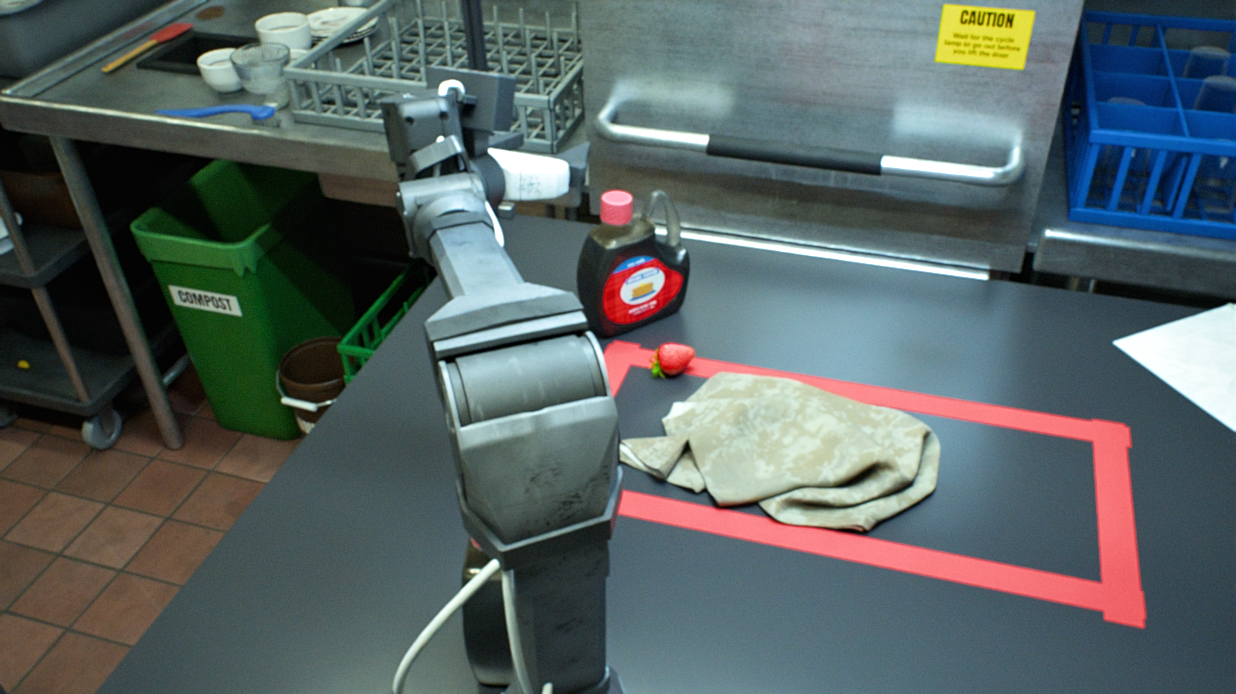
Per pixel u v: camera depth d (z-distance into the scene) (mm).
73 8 2200
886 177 1521
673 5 1469
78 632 2097
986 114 1425
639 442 1148
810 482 1072
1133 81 1667
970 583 994
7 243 2292
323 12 2276
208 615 986
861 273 1419
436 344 554
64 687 1994
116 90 2041
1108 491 1085
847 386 1230
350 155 1774
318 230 2435
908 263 1583
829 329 1320
